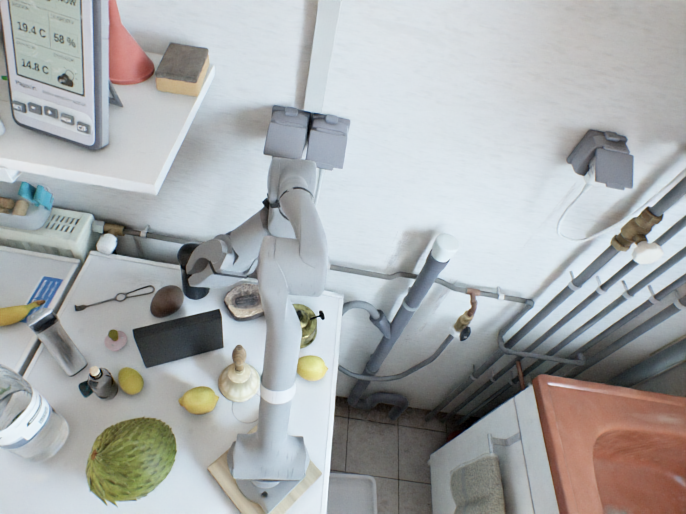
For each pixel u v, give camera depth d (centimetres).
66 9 43.8
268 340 53.7
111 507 70.4
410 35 63.3
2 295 89.5
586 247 94.5
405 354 142.0
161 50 68.8
